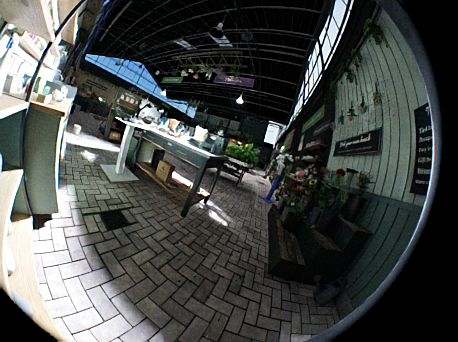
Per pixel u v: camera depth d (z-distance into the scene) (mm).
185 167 3890
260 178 6526
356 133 805
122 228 785
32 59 309
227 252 874
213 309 258
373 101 448
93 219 683
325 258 328
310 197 1140
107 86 10287
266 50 5504
